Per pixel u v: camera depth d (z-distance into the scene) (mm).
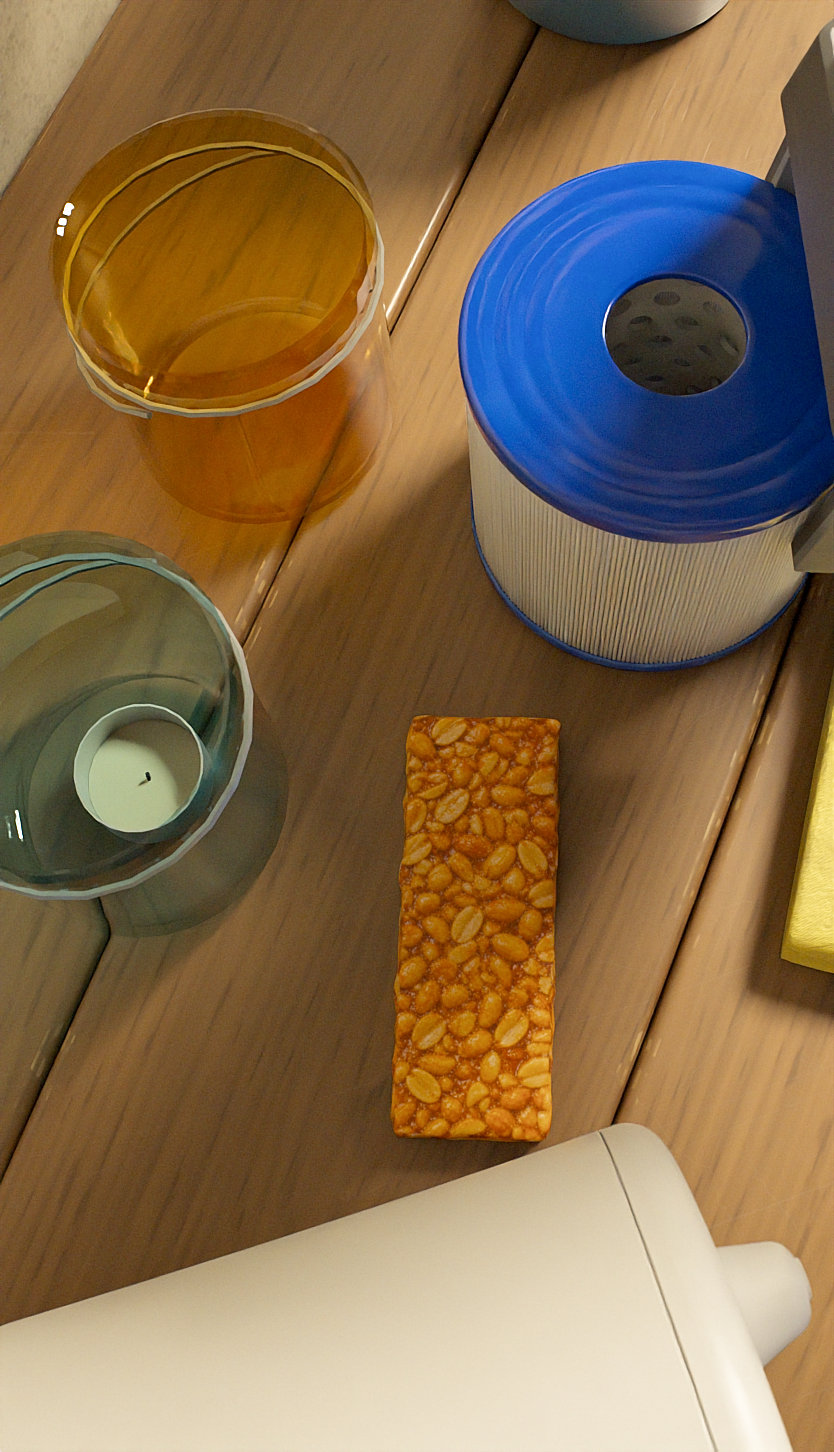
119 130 511
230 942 422
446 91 506
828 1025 404
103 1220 401
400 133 502
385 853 427
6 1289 397
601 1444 226
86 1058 415
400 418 469
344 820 431
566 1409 231
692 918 419
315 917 423
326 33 518
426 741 421
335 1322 256
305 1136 405
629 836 424
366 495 461
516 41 511
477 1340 244
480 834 412
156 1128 408
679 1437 224
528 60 509
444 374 472
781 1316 258
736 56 504
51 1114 411
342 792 433
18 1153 409
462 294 481
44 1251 399
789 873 418
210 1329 265
